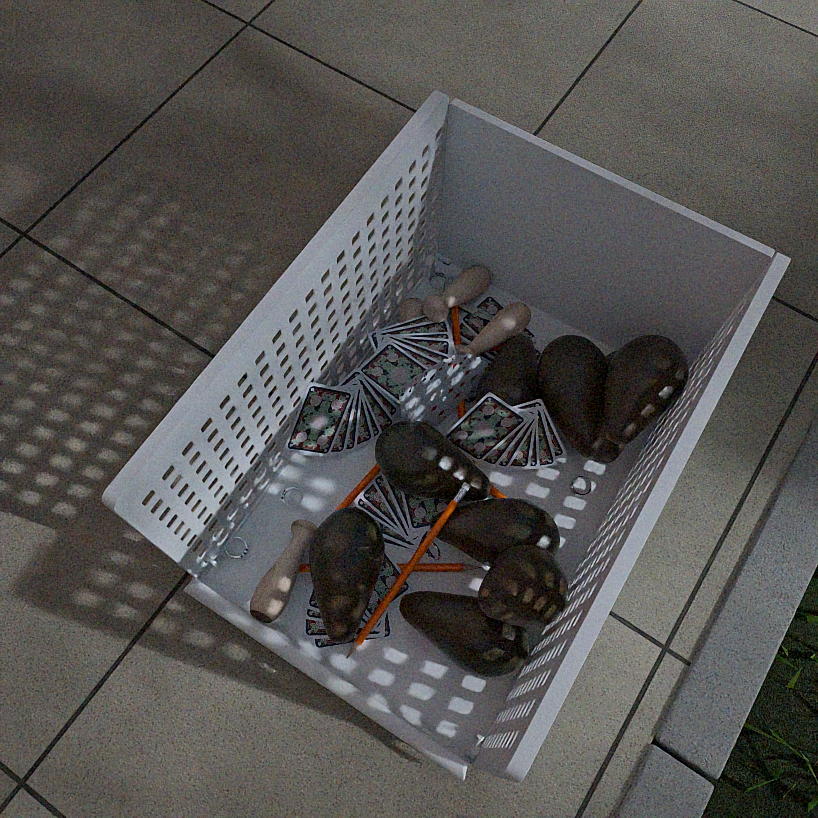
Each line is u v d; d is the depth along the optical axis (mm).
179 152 916
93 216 878
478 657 630
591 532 731
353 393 722
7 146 916
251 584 707
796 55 990
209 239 867
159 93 952
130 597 709
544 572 608
